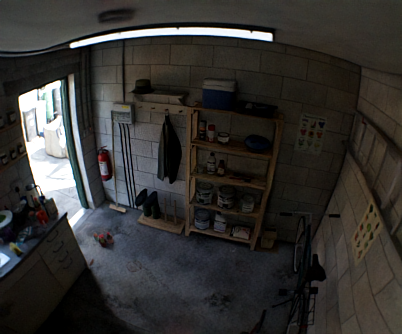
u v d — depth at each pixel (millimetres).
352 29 378
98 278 2137
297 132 2204
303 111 2096
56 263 1652
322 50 1491
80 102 2496
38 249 1423
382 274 902
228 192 2517
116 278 2194
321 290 1786
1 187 1454
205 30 921
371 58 775
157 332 1657
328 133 2112
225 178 2461
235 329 1746
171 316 1861
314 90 1972
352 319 1018
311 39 930
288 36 1072
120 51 2289
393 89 1088
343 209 1928
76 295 1840
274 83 2058
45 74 1774
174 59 2200
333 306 1356
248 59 2020
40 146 4961
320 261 2156
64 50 1922
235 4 451
